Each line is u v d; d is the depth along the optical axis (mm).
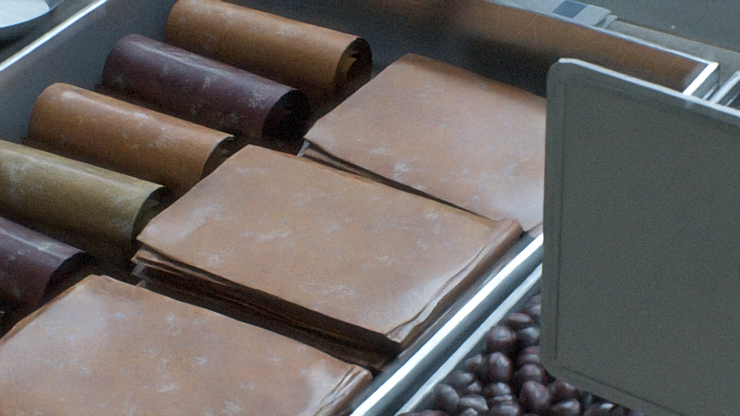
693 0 2886
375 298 954
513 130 1097
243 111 1114
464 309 913
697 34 2808
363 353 942
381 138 1097
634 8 2877
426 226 1004
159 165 1082
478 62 1171
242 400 903
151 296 971
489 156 1078
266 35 1172
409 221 1009
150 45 1165
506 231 1001
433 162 1076
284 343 936
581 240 712
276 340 938
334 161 1088
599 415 827
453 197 1049
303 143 1146
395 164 1077
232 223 1012
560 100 684
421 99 1126
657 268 699
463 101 1122
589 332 733
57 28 1146
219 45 1184
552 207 712
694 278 692
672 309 705
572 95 681
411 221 1008
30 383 917
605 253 709
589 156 690
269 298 972
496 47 1158
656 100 662
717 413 718
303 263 981
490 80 1141
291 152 1135
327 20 1224
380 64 1216
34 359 931
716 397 714
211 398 905
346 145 1094
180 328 948
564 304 733
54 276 1002
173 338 942
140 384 914
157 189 1050
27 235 1018
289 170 1053
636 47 1097
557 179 703
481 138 1092
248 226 1009
